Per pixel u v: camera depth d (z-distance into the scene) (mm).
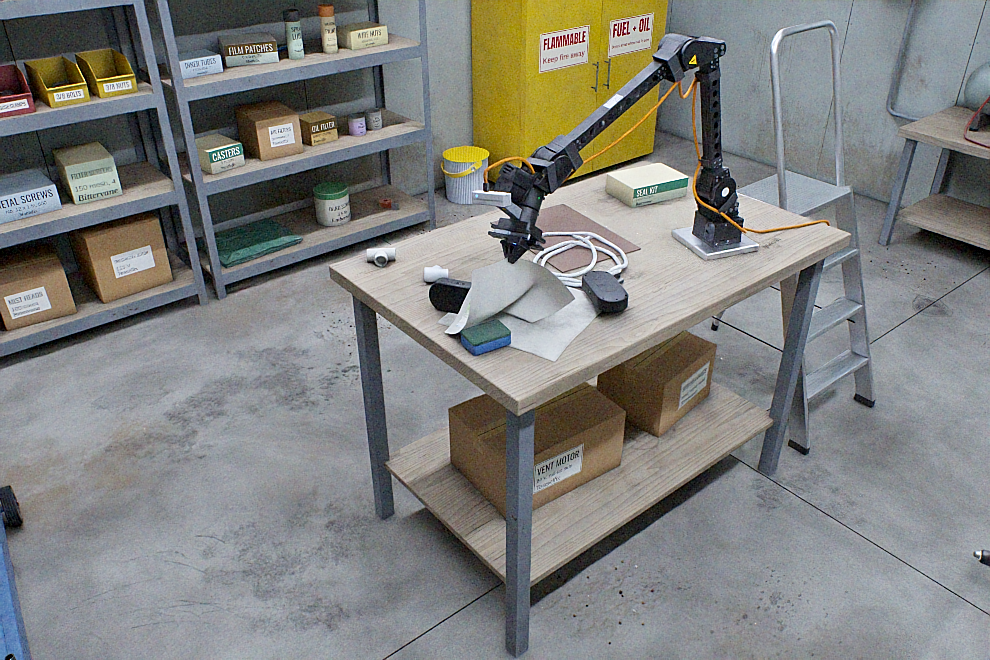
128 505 2561
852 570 2317
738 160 5158
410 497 2582
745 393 3042
